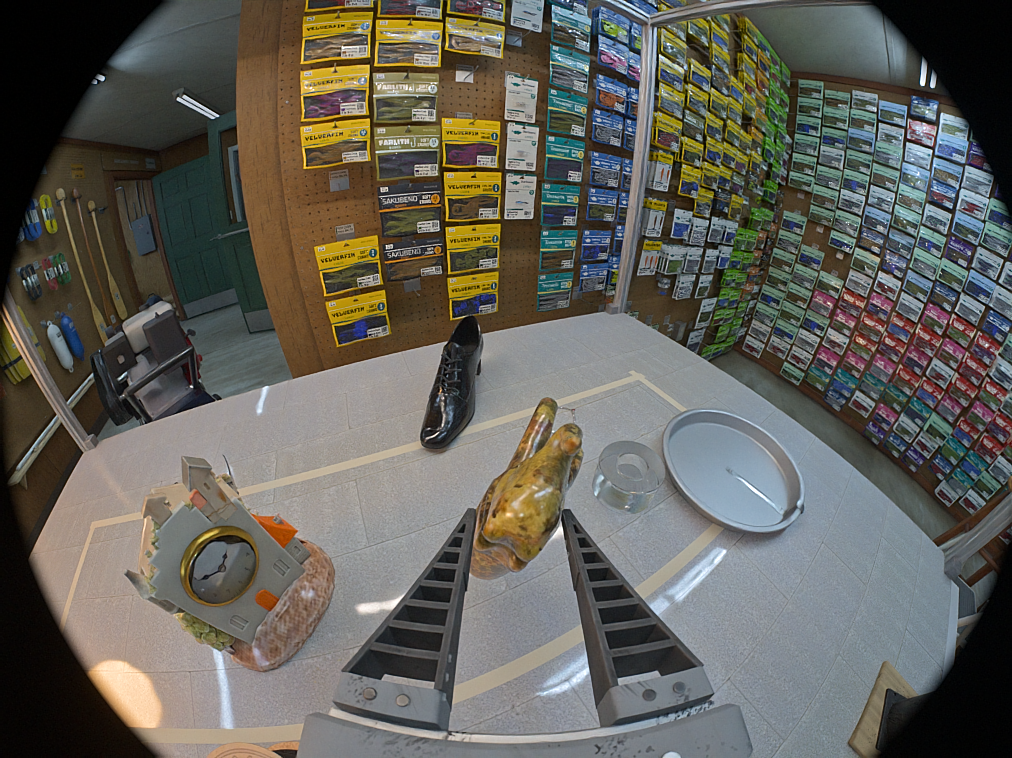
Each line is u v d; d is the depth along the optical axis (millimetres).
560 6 514
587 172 972
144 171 1482
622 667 85
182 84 824
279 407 510
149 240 2318
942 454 823
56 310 644
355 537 325
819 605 220
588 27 573
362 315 801
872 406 1302
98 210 928
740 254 1601
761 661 190
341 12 363
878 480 1106
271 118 472
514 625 258
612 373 645
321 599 244
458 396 483
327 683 181
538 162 875
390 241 809
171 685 103
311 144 505
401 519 354
